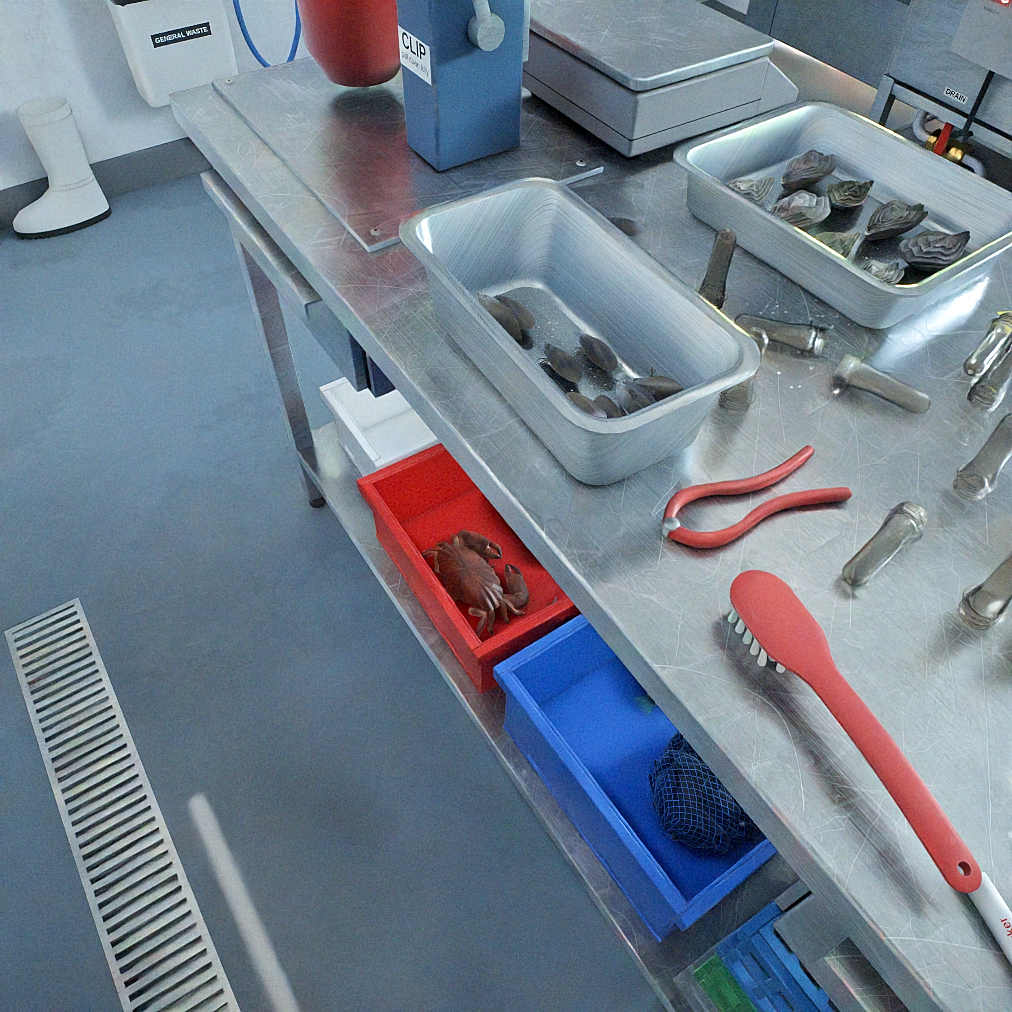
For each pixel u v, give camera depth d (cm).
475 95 90.2
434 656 133.9
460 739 145.6
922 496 65.7
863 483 66.5
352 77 102.2
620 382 73.5
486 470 67.0
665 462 67.6
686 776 112.6
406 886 129.9
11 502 178.2
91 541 171.9
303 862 131.9
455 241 75.7
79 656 154.9
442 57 84.8
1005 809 49.7
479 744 145.1
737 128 91.1
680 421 62.9
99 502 178.6
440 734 146.1
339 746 144.4
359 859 132.4
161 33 219.2
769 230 82.0
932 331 79.0
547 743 104.7
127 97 240.4
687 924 90.7
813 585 60.1
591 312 77.1
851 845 48.3
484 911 127.7
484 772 141.9
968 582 60.4
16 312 220.1
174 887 129.2
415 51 86.5
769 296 82.1
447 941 124.9
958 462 68.1
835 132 95.8
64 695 149.7
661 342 69.8
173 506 178.2
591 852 114.6
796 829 48.9
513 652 125.2
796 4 325.1
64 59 224.4
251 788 139.4
